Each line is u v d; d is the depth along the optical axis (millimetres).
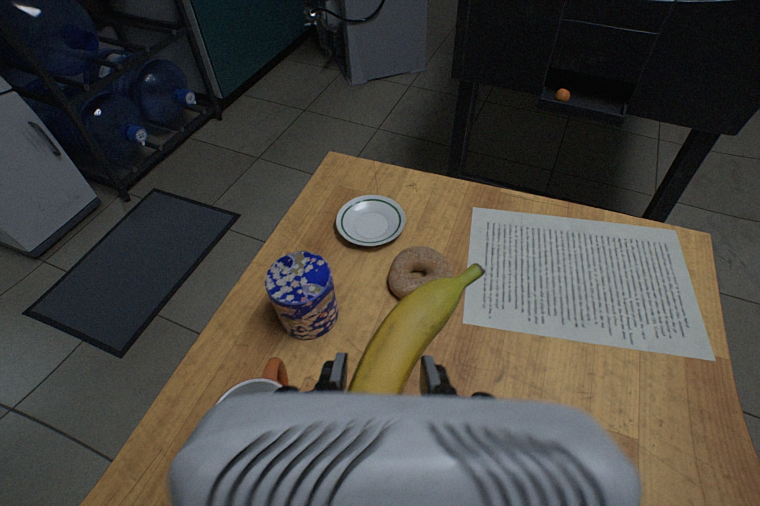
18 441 1190
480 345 527
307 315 493
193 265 1556
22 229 1503
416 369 509
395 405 90
